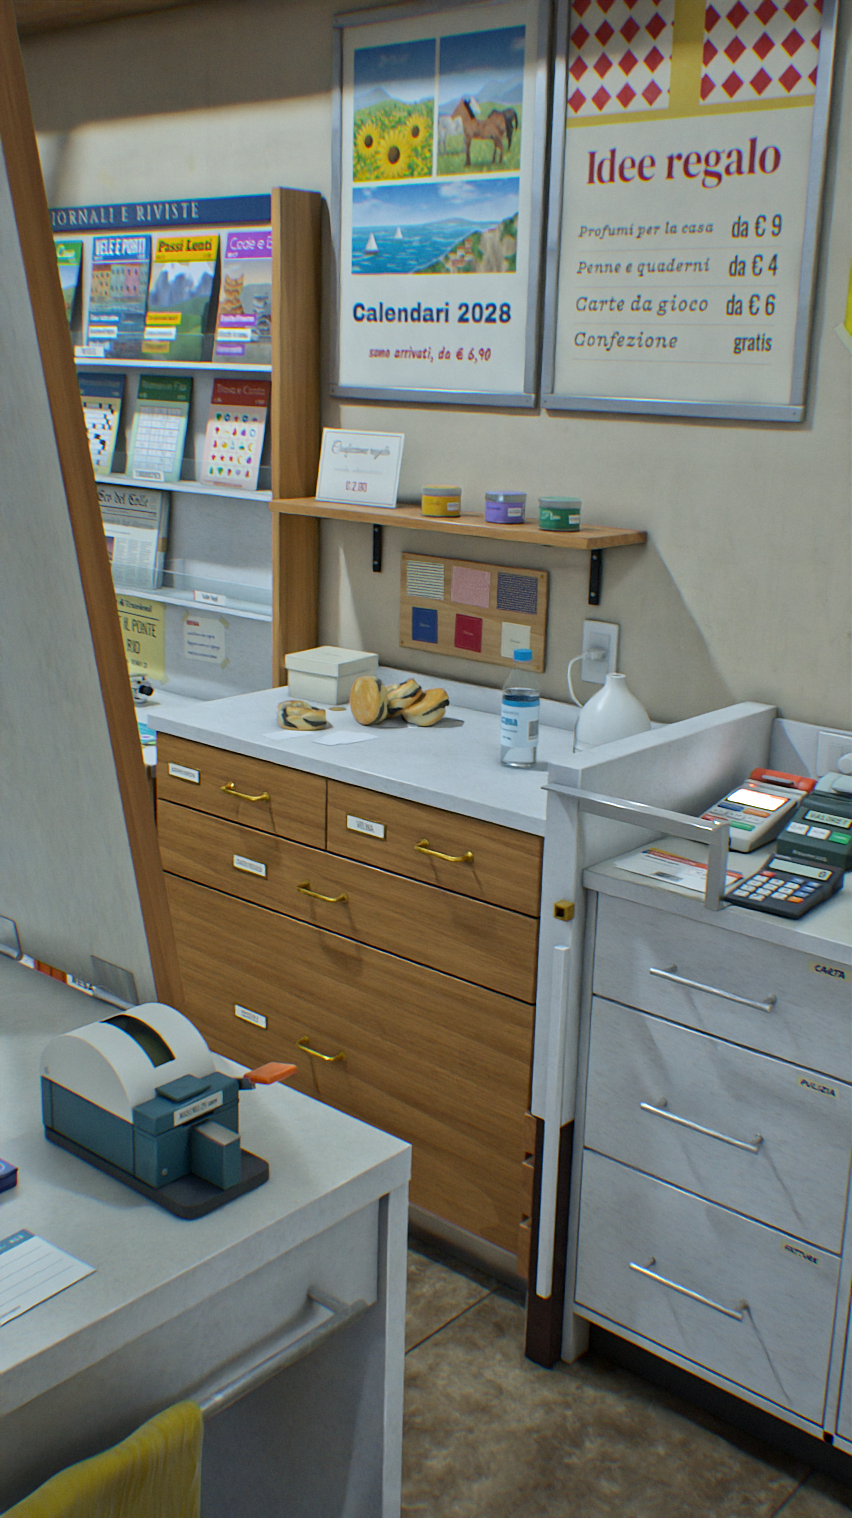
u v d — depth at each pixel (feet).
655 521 8.978
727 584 8.736
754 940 6.869
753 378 8.372
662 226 8.574
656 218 8.589
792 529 8.407
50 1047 3.610
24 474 3.851
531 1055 8.110
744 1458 7.449
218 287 10.956
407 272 9.844
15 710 4.284
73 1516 2.895
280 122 10.372
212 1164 3.437
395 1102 8.862
